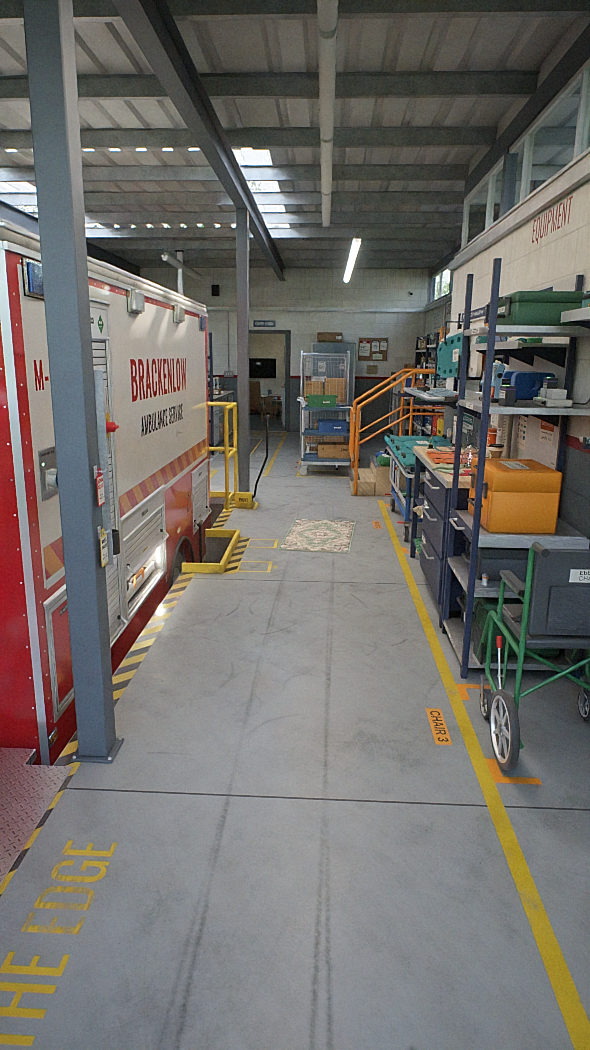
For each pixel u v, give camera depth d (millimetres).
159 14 3439
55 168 2150
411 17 3475
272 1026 1618
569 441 3604
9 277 2429
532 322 3002
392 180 6707
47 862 2134
